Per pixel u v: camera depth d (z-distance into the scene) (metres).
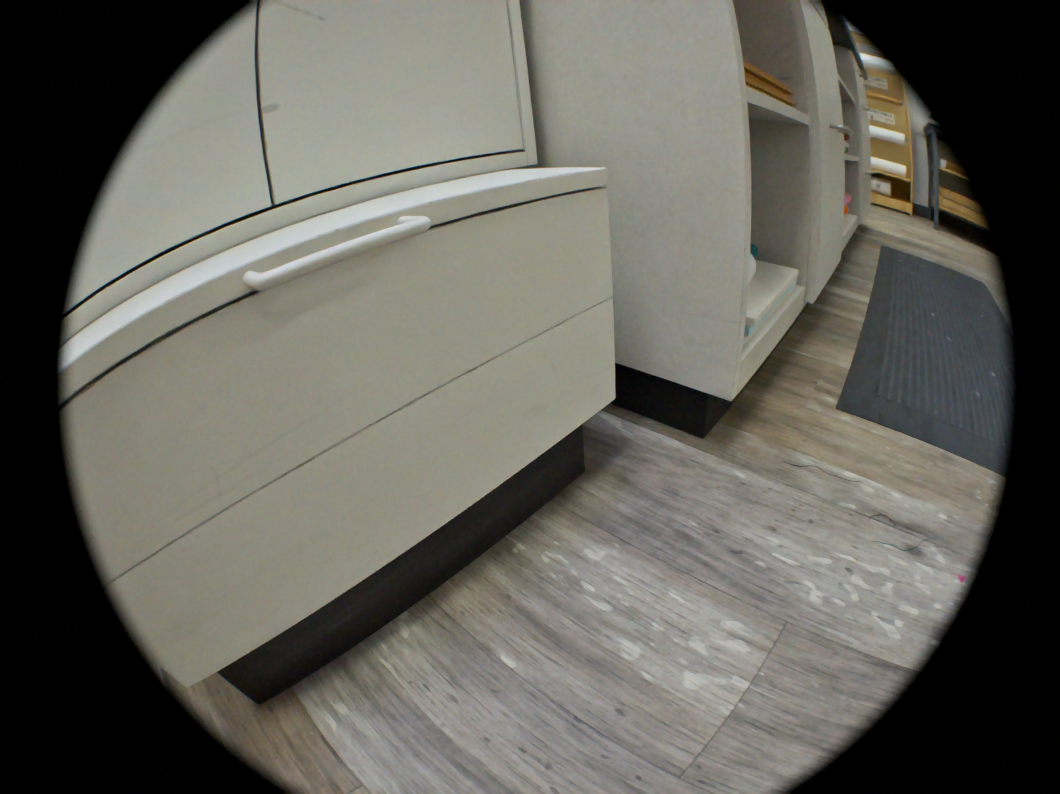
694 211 0.423
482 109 0.421
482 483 0.385
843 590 0.341
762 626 0.335
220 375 0.204
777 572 0.383
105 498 0.153
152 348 0.168
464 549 0.434
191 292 0.177
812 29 0.465
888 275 1.111
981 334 0.727
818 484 0.474
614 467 0.557
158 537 0.185
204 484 0.207
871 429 0.539
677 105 0.374
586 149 0.475
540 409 0.413
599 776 0.240
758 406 0.629
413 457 0.322
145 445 0.174
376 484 0.304
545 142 0.508
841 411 0.587
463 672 0.337
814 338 0.797
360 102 0.326
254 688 0.276
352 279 0.249
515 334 0.362
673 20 0.320
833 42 0.992
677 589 0.392
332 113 0.312
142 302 0.187
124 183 0.195
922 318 0.822
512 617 0.387
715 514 0.467
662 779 0.228
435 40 0.348
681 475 0.529
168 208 0.237
